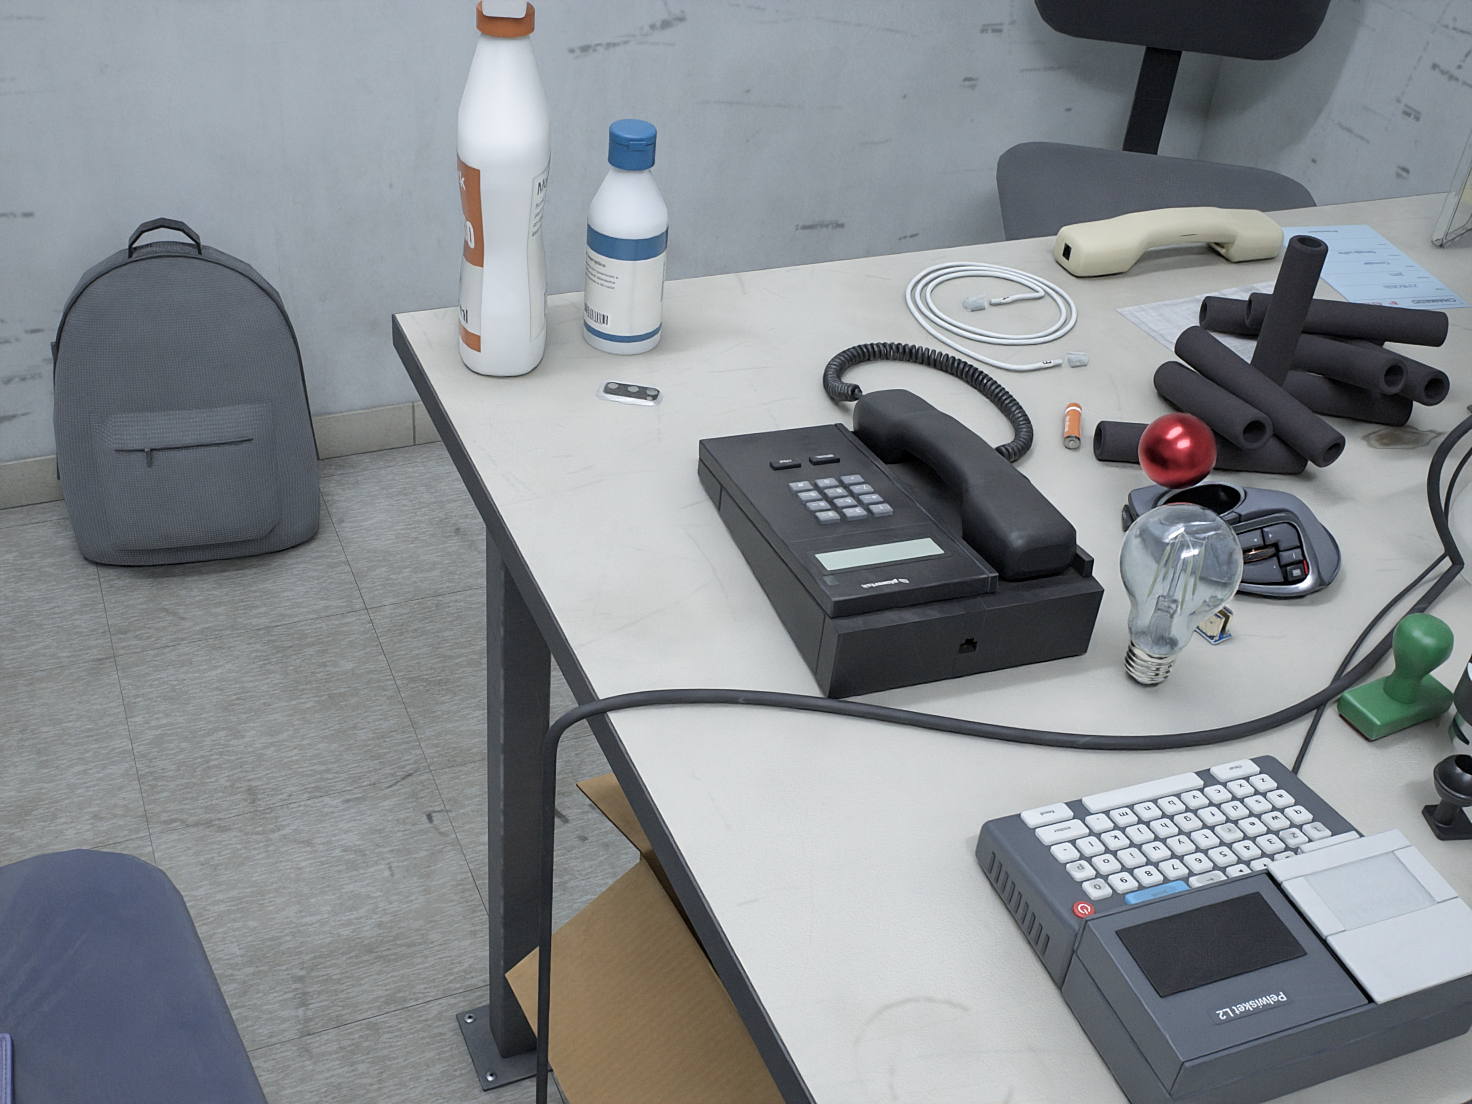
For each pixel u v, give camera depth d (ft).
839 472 2.944
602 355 3.451
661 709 2.561
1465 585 3.057
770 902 2.257
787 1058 2.051
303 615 6.395
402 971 5.043
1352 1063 2.073
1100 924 2.064
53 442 6.710
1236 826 2.313
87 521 6.349
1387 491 3.308
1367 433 3.496
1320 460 3.183
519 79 3.029
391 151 6.587
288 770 5.700
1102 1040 2.072
